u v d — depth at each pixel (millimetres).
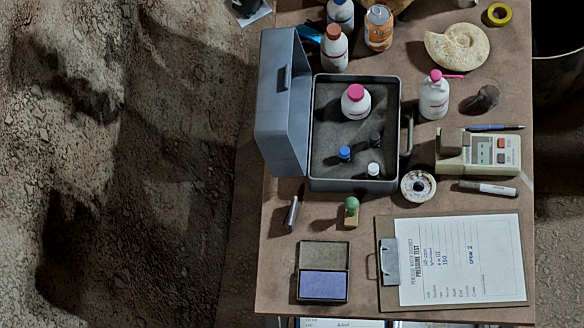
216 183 4533
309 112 3744
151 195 4317
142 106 4359
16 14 3841
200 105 4565
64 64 4081
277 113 3526
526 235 3656
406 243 3651
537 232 4499
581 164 4591
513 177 3724
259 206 4566
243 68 4741
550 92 4585
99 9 4239
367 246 3657
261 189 4590
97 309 4058
